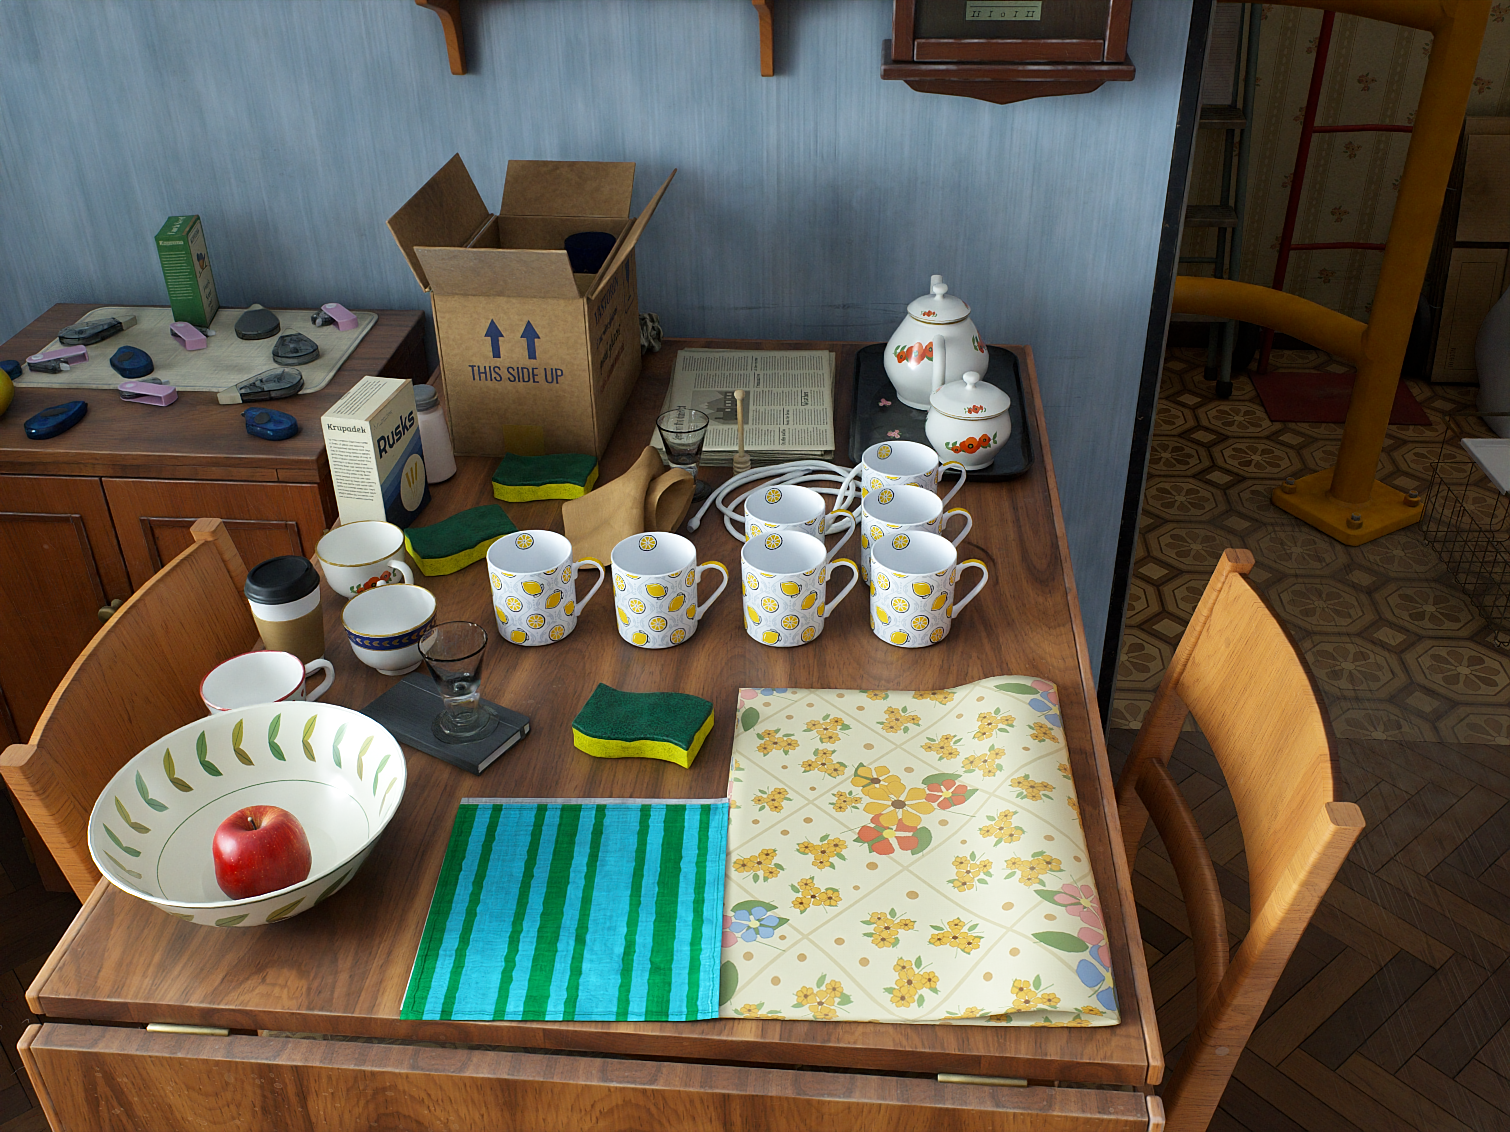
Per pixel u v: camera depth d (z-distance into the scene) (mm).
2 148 1990
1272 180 3558
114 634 1267
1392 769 2353
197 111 1937
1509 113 3425
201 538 1397
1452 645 2641
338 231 2010
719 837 1150
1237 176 3369
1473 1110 1802
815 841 1145
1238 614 1300
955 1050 975
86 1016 1036
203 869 1122
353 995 1025
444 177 1740
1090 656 2273
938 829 1153
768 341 1997
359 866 1069
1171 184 1871
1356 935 2051
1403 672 2574
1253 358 3727
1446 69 2540
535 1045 1009
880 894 1094
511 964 1043
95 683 1230
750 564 1394
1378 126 3301
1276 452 3288
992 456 1656
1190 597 2790
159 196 2007
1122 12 1637
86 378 1846
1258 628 1265
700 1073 992
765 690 1314
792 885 1104
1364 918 2077
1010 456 1691
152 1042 1022
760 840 1147
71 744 1175
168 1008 1023
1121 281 1946
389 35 1861
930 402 1646
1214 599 1335
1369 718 2465
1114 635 2247
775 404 1779
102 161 1987
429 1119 1023
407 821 1178
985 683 1291
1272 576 2848
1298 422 3414
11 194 2025
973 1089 977
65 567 1783
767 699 1302
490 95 1891
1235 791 1256
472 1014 1005
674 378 1848
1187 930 2064
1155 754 1435
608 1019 1000
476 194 1813
